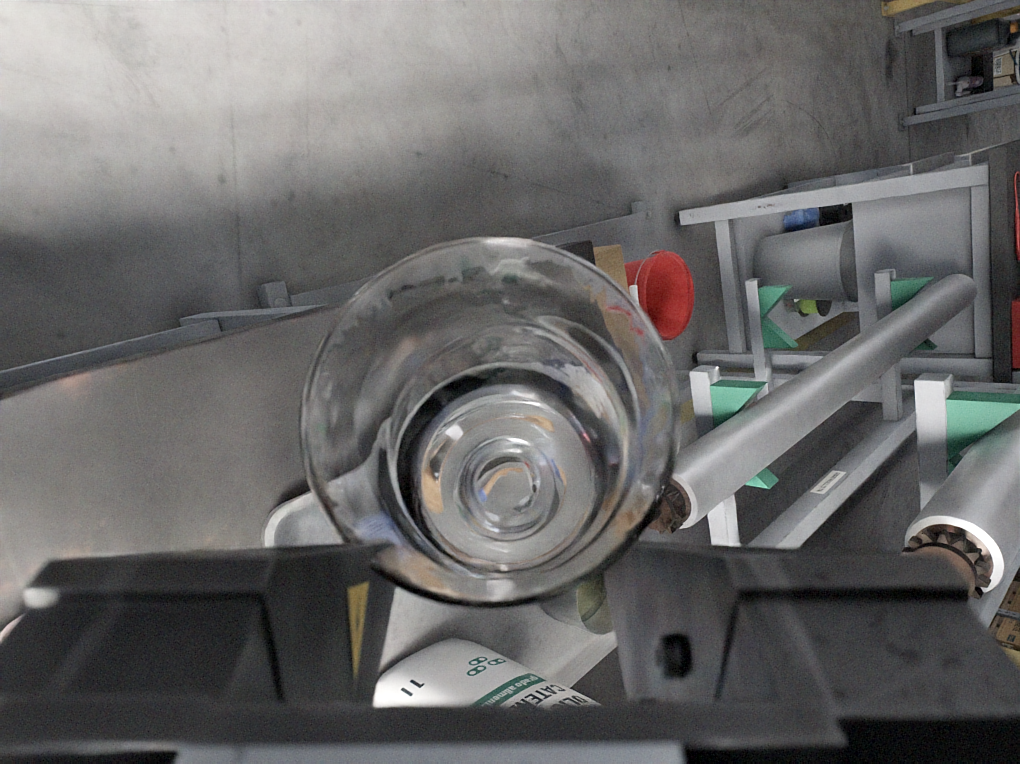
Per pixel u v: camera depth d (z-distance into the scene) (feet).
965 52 11.366
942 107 11.573
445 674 1.461
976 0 10.333
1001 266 5.234
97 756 0.184
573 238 5.949
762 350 5.336
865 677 0.217
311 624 0.303
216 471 1.271
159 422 1.200
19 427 1.064
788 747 0.185
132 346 3.193
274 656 0.255
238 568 0.250
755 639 0.230
